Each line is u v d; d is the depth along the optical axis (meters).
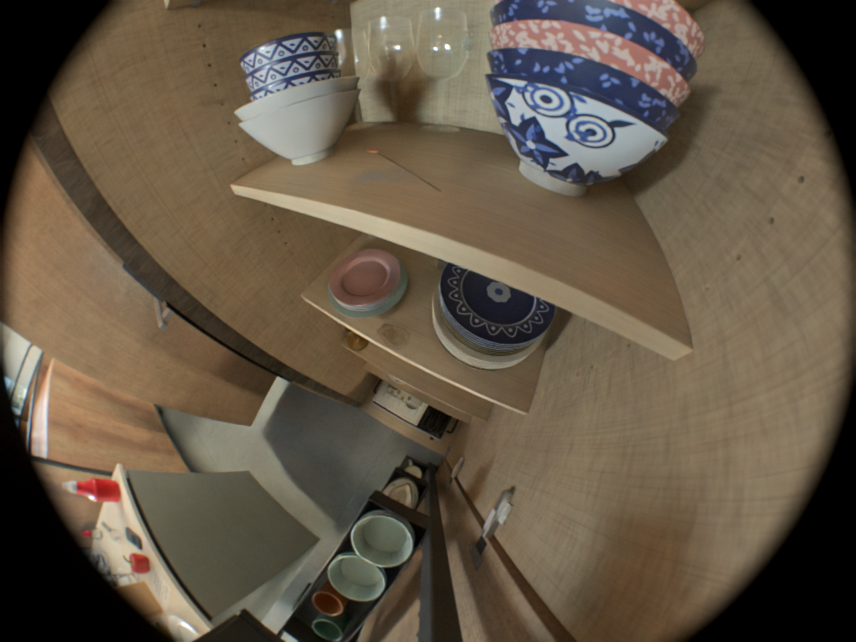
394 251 0.554
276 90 0.126
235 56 0.113
